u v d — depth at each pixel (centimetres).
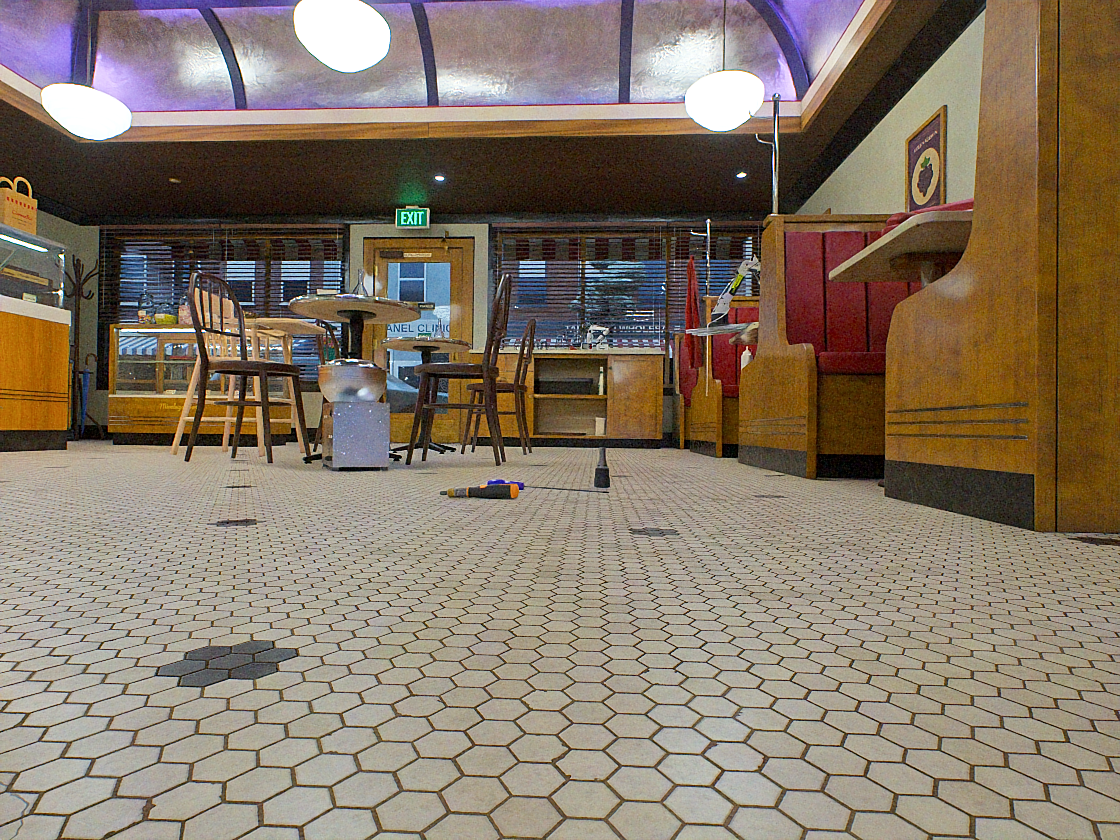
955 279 134.9
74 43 467.1
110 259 659.5
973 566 80.3
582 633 52.0
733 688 41.2
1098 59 109.8
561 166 524.5
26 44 443.6
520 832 26.3
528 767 31.3
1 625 52.2
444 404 283.6
